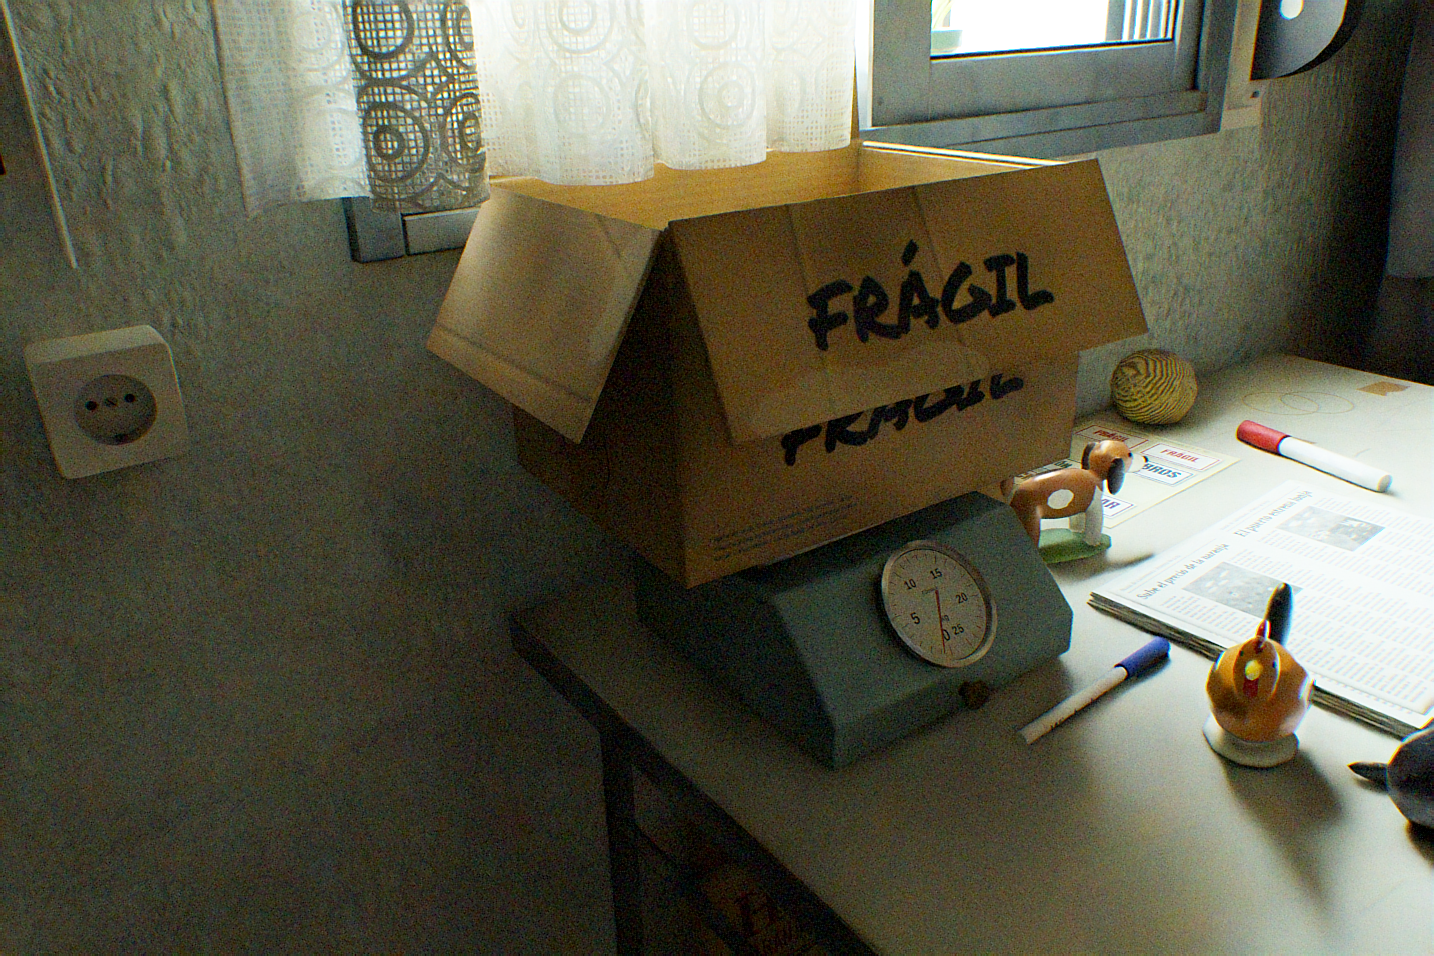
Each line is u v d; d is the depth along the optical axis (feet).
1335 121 4.215
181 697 2.277
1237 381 3.942
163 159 1.970
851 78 2.393
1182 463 3.250
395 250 2.221
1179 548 2.686
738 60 2.053
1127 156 3.548
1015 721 2.125
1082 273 2.068
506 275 2.042
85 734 2.187
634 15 1.992
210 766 2.358
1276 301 4.356
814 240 1.781
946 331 1.886
